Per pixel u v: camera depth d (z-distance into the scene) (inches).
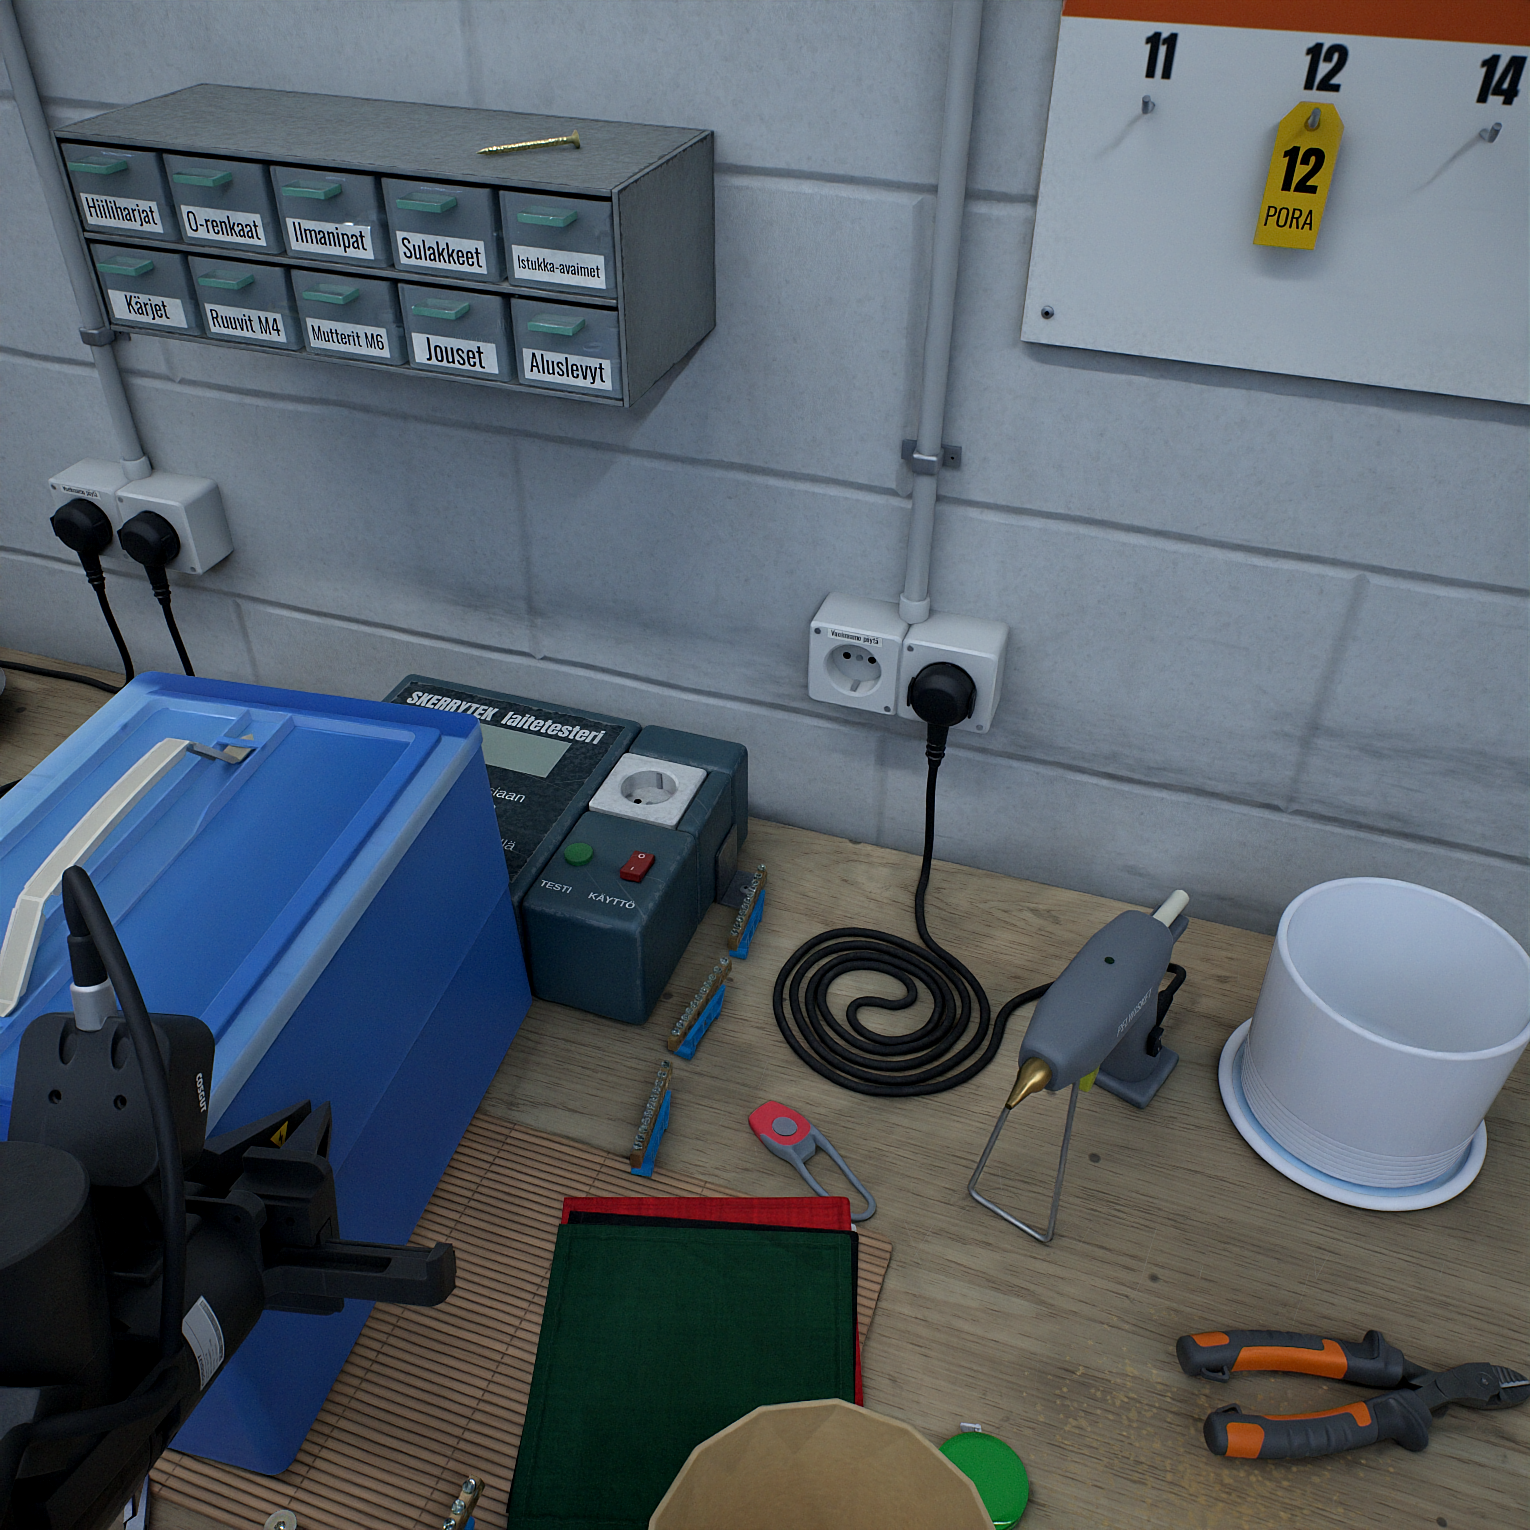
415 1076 30.41
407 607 45.05
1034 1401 28.91
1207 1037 36.98
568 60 32.86
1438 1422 28.63
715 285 34.90
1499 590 32.92
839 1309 30.16
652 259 30.78
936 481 35.51
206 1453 27.10
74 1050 15.30
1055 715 39.17
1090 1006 29.32
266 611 47.35
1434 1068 29.79
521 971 35.77
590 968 35.91
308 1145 19.14
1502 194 27.74
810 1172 33.42
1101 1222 32.38
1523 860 36.94
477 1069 33.74
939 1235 32.06
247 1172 17.74
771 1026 37.15
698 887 38.98
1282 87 27.92
